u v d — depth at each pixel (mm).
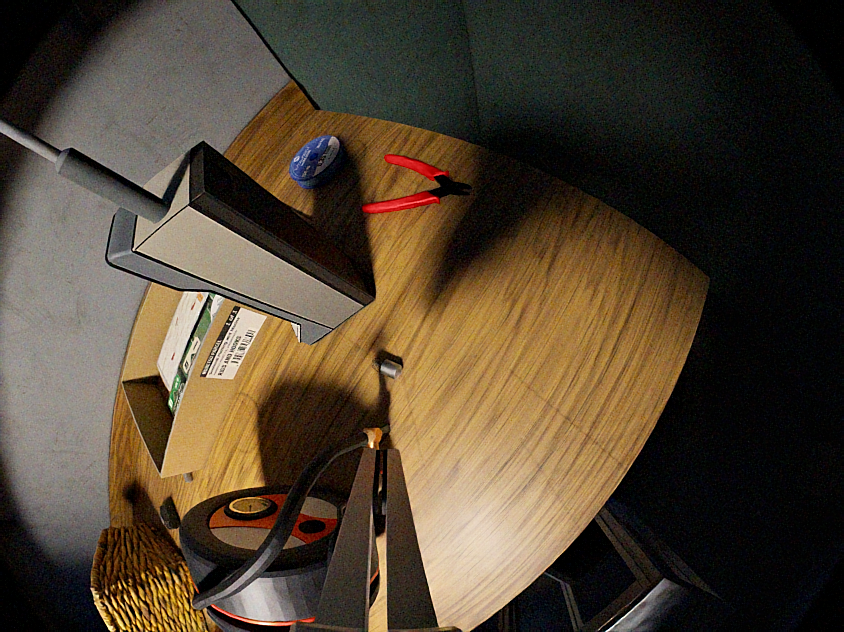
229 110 281
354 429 280
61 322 183
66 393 208
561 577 645
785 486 482
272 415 308
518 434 242
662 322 222
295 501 118
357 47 371
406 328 285
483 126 931
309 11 245
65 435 206
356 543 69
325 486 277
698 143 396
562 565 656
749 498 595
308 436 292
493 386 256
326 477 279
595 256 250
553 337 249
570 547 665
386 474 109
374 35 372
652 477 824
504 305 266
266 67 274
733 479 670
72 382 219
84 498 241
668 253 229
